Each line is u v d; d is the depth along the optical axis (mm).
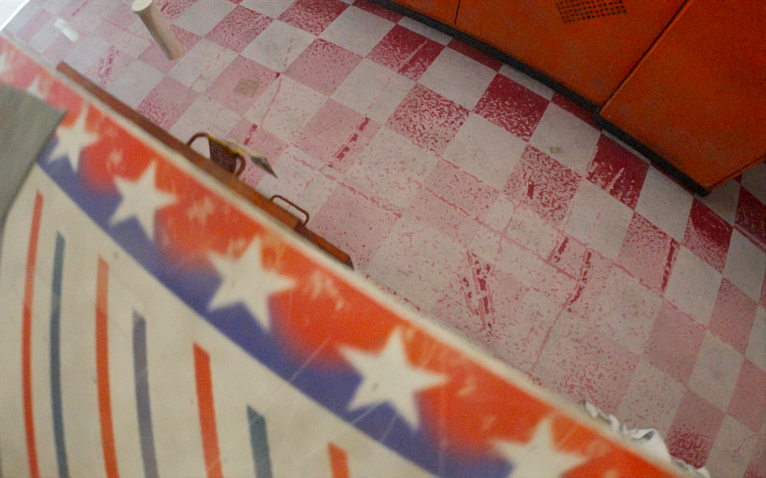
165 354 201
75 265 214
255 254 218
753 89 687
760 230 1055
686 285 1000
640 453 186
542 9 946
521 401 196
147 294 210
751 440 855
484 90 1175
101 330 203
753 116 741
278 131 1125
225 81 1183
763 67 626
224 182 415
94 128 244
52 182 232
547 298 991
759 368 920
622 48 894
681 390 913
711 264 1019
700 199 1082
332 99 1158
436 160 1100
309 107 1150
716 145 896
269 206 407
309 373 200
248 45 1228
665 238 1042
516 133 1131
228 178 416
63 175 233
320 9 1276
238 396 196
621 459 185
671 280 1005
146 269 215
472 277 1007
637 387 920
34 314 204
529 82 1189
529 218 1054
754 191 1098
